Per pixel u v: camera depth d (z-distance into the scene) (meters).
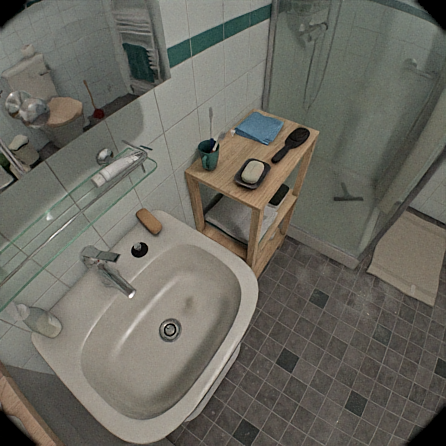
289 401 1.157
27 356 0.613
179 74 0.635
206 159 0.790
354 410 1.110
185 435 1.084
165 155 0.743
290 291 1.486
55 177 0.485
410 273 1.508
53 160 0.465
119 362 0.654
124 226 0.735
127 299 0.674
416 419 1.040
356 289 1.475
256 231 0.844
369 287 1.477
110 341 0.660
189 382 0.617
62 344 0.561
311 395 1.166
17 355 0.580
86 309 0.612
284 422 1.104
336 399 1.147
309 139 0.929
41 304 0.591
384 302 1.419
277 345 1.315
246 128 0.942
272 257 1.619
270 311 1.422
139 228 0.752
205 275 0.780
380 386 1.163
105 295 0.633
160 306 0.750
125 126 0.575
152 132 0.656
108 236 0.697
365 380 1.187
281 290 1.491
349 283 1.499
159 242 0.721
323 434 1.060
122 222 0.719
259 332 1.358
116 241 0.735
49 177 0.474
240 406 1.154
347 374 1.211
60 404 0.601
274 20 0.841
